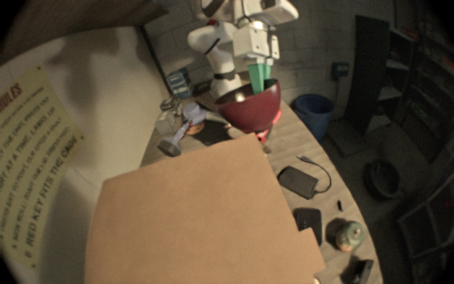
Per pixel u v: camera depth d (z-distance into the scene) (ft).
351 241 0.559
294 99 4.573
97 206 0.516
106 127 1.331
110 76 1.428
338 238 0.646
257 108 0.639
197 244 0.346
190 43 1.733
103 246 0.358
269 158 1.400
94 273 0.261
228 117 0.724
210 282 0.262
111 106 1.450
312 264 0.307
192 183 0.501
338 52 3.267
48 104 0.524
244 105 0.630
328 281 0.525
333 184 1.018
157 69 3.040
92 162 1.043
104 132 1.289
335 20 2.457
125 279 0.266
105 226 0.427
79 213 0.717
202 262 0.306
